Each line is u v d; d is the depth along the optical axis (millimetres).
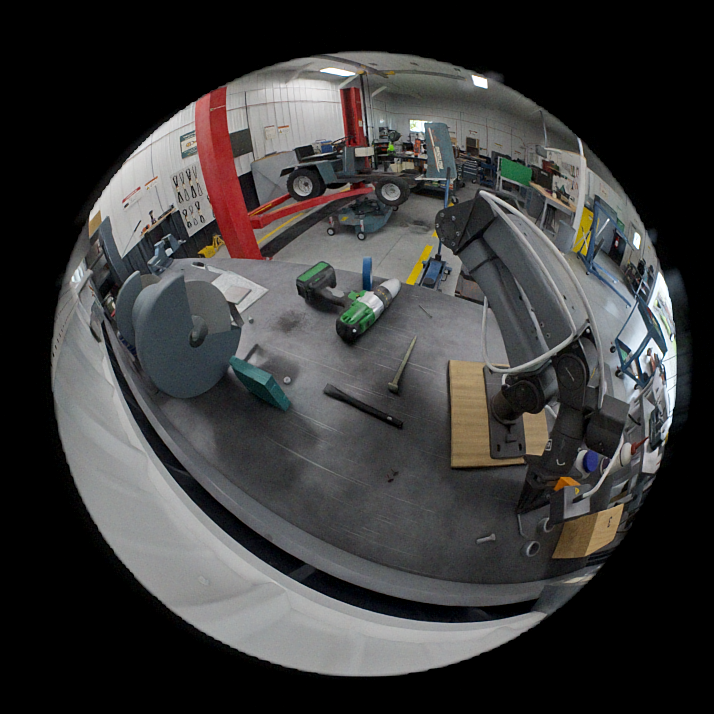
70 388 75
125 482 106
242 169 2715
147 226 1600
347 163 2232
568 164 1494
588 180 1901
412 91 3822
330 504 344
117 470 107
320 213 3319
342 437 411
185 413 449
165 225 2029
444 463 370
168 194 1737
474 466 347
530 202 3332
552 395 264
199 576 77
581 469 253
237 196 1721
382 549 294
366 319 507
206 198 2442
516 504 304
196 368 369
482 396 418
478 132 5038
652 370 1163
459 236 281
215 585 81
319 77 1834
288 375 492
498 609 133
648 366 1227
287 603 107
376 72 1402
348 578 198
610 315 1786
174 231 2253
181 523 142
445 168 1844
